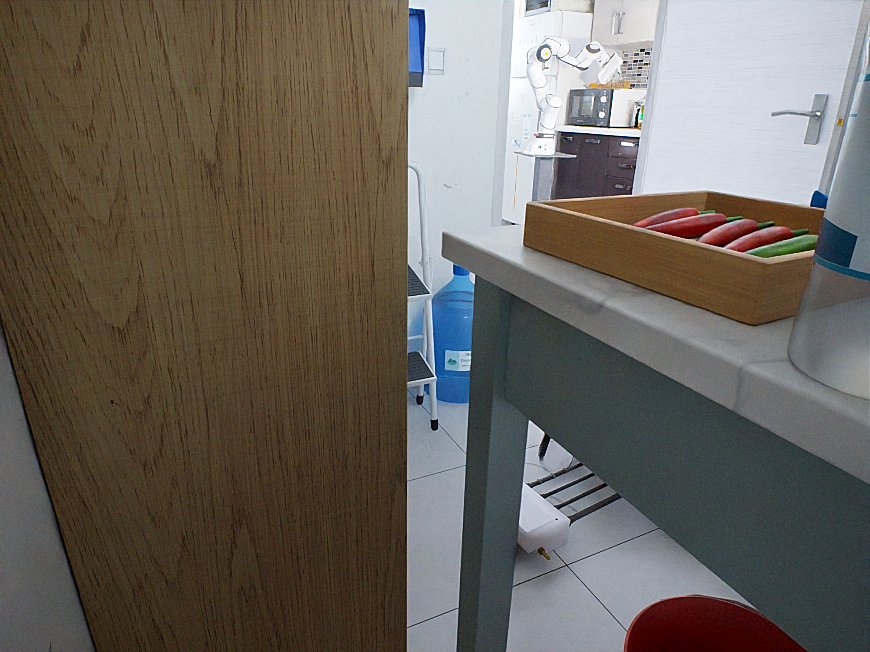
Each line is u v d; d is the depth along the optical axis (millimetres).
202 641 596
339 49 458
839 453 212
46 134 391
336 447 587
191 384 498
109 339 455
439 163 1960
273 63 440
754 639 635
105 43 388
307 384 548
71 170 405
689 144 2174
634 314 303
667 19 2240
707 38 2036
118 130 410
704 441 312
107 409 473
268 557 597
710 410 306
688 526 331
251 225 474
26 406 444
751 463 287
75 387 456
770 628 621
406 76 489
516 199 4925
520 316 465
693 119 2141
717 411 302
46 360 440
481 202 2086
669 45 2197
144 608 552
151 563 539
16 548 381
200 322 483
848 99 1662
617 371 369
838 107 1656
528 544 1274
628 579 1276
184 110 424
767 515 282
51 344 438
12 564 368
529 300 388
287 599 627
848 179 207
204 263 468
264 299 501
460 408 1997
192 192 446
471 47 1868
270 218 479
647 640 651
